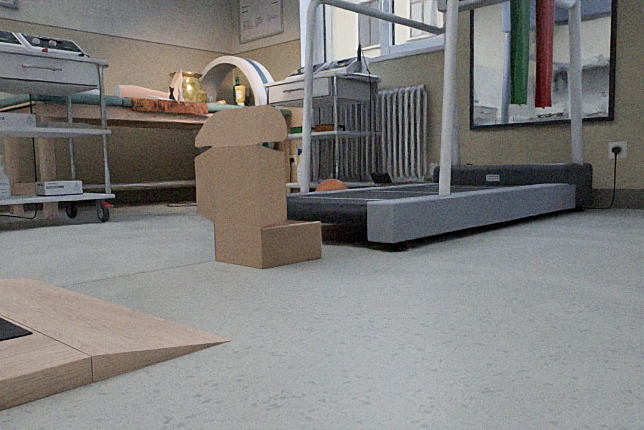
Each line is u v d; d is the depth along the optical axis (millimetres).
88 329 873
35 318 926
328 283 1280
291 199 2087
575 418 592
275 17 4561
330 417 605
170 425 597
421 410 617
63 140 3956
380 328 924
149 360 776
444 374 720
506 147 3342
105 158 2866
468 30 3444
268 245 1476
